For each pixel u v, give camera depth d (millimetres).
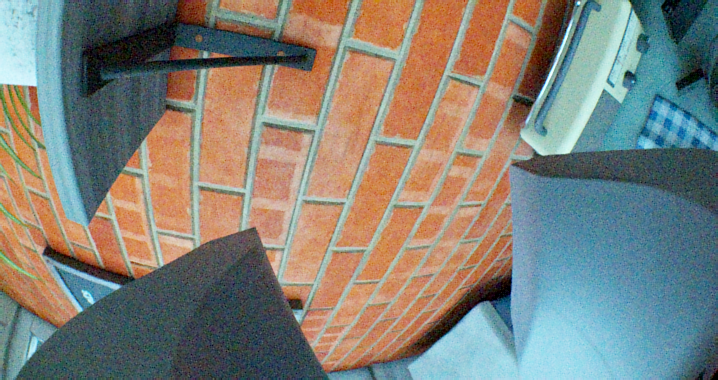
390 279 499
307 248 400
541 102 328
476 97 364
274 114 302
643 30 227
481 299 738
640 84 257
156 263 346
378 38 296
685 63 174
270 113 300
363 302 518
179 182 303
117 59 129
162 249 338
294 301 449
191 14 237
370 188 379
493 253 585
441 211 443
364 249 438
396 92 328
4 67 74
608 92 252
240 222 351
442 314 687
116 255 322
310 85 299
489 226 522
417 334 724
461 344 551
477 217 487
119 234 313
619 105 277
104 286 322
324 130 325
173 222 324
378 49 305
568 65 264
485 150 411
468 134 386
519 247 61
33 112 205
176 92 262
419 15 298
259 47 263
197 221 336
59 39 72
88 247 306
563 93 294
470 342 528
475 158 411
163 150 282
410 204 418
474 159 412
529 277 50
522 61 361
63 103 83
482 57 339
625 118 281
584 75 264
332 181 357
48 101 78
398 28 297
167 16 207
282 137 315
